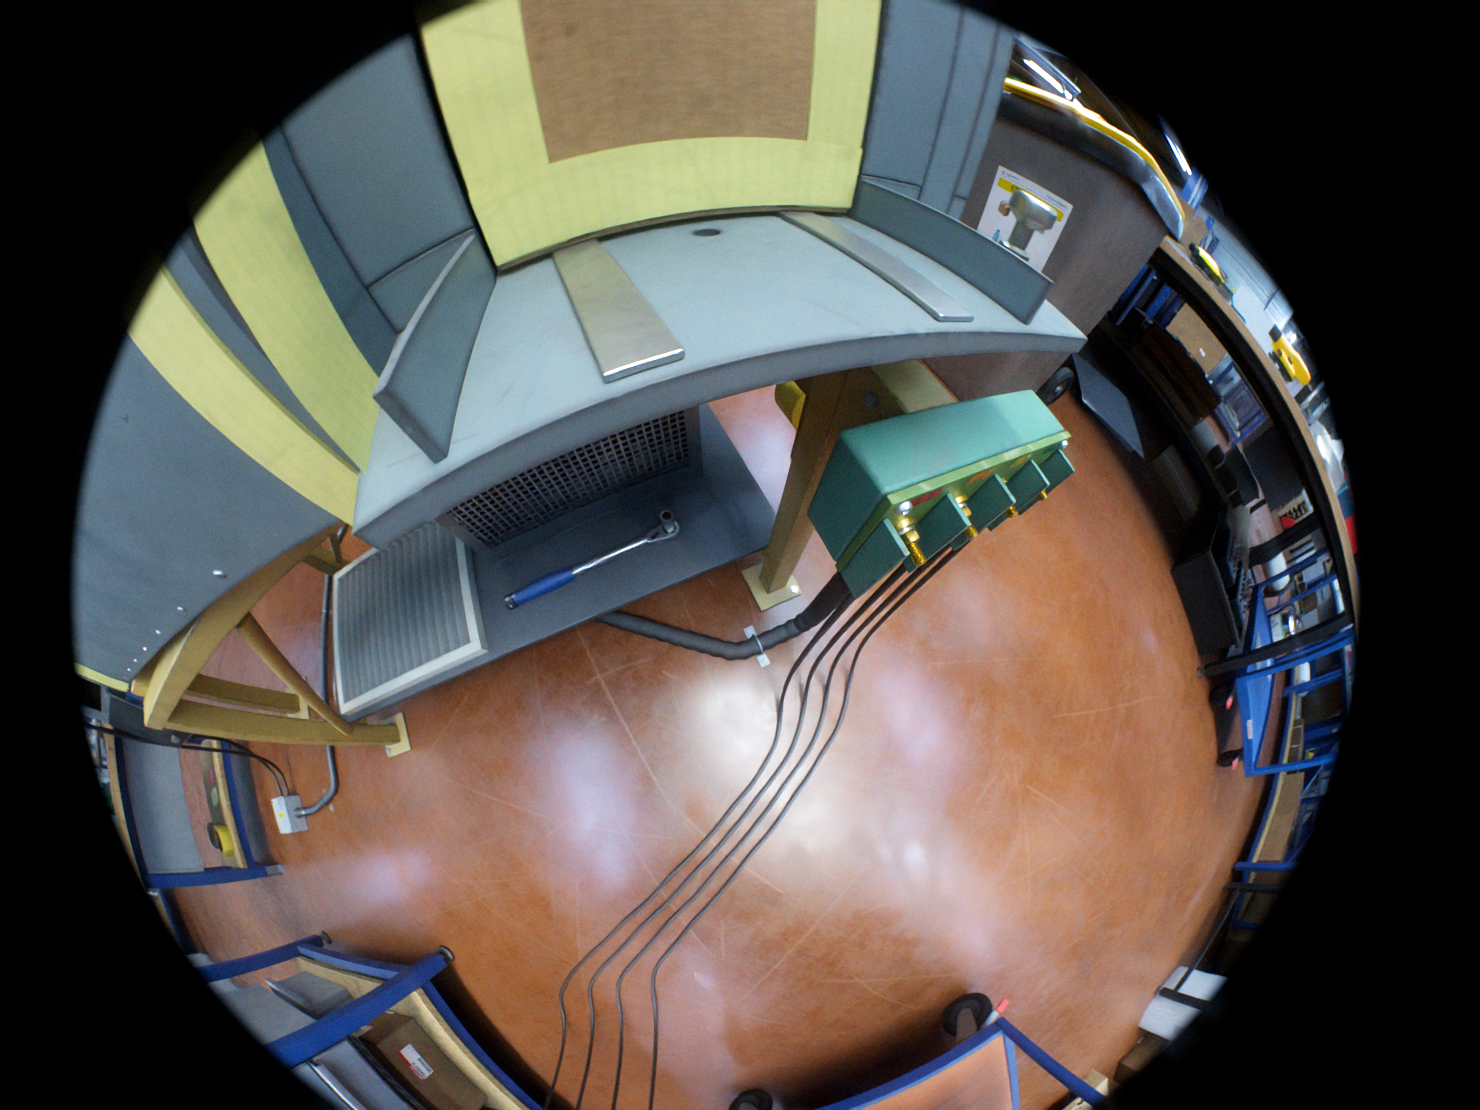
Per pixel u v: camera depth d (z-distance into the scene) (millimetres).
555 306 89
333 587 573
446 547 587
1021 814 549
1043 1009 301
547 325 85
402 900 484
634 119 57
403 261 70
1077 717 605
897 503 158
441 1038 235
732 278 91
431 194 53
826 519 228
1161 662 624
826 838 568
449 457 70
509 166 59
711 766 616
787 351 79
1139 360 941
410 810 566
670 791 602
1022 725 613
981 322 89
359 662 500
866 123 66
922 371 196
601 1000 442
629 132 62
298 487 70
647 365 74
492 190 65
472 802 583
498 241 86
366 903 460
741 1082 342
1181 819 430
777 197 105
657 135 67
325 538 139
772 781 600
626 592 559
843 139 75
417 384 57
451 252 79
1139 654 639
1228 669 436
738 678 666
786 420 855
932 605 703
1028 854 514
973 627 685
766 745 627
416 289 84
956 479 163
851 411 232
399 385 51
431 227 65
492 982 433
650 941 497
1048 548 744
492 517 478
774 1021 423
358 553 768
